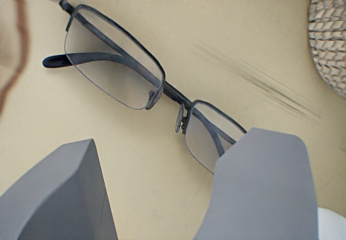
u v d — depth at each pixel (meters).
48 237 0.132
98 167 0.170
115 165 0.242
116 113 0.239
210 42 0.255
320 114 0.289
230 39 0.259
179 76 0.250
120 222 0.246
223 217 0.107
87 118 0.234
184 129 0.236
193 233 0.264
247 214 0.107
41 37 0.221
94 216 0.156
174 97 0.245
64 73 0.227
